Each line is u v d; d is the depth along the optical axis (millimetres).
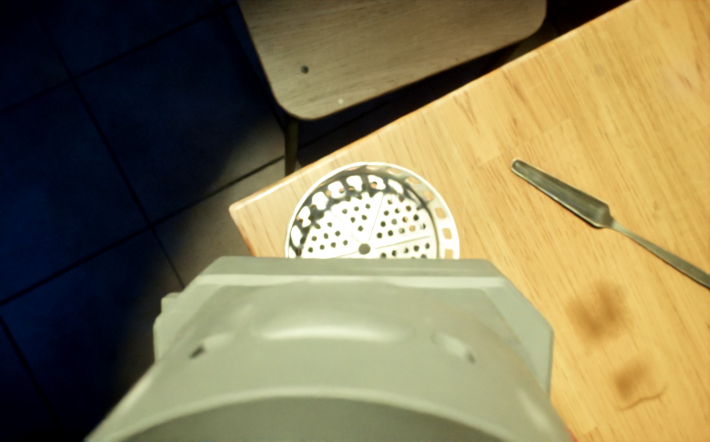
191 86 1096
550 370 154
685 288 402
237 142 1104
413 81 687
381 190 297
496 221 384
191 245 1082
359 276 153
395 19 687
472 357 74
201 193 1089
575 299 390
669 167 404
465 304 136
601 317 392
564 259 390
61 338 1042
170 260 1077
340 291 86
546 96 393
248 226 361
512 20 708
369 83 678
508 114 389
